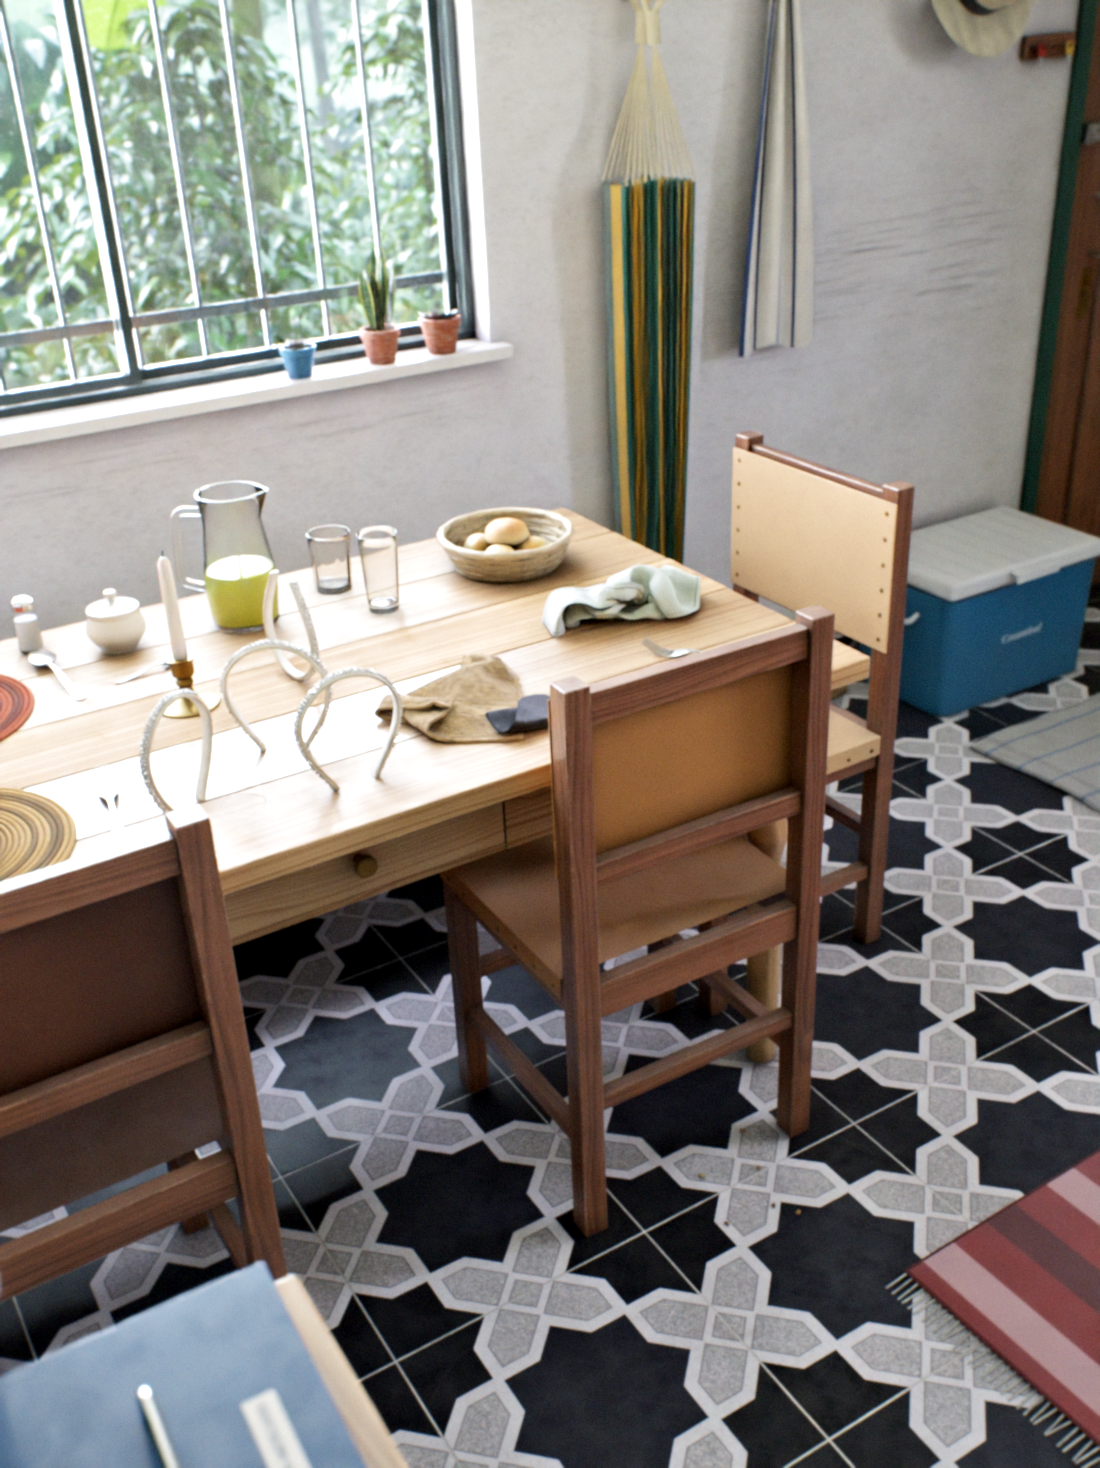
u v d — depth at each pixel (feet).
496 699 6.709
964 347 12.009
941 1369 6.445
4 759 6.464
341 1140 7.827
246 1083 5.561
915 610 11.670
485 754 6.338
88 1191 5.547
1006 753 11.220
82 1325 6.830
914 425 12.045
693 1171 7.532
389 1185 7.526
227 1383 2.681
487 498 10.144
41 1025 5.140
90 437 8.563
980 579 11.370
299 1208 7.414
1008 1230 7.094
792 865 7.000
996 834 10.269
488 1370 6.522
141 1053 5.298
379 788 6.109
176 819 5.040
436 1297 6.886
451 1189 7.484
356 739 6.510
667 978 6.780
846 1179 7.446
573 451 10.373
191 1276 7.056
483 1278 6.974
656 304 9.881
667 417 10.340
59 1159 5.739
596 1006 6.575
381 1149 7.756
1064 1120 7.765
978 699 11.957
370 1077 8.261
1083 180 11.994
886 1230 7.144
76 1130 5.887
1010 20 10.641
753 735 6.608
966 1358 6.490
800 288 10.625
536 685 6.928
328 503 9.522
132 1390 2.677
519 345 9.825
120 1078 5.279
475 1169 7.601
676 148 9.661
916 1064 8.190
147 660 7.350
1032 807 10.571
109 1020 5.281
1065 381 12.795
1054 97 11.500
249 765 6.333
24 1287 5.395
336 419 9.330
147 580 9.073
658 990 6.780
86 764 6.394
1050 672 12.326
